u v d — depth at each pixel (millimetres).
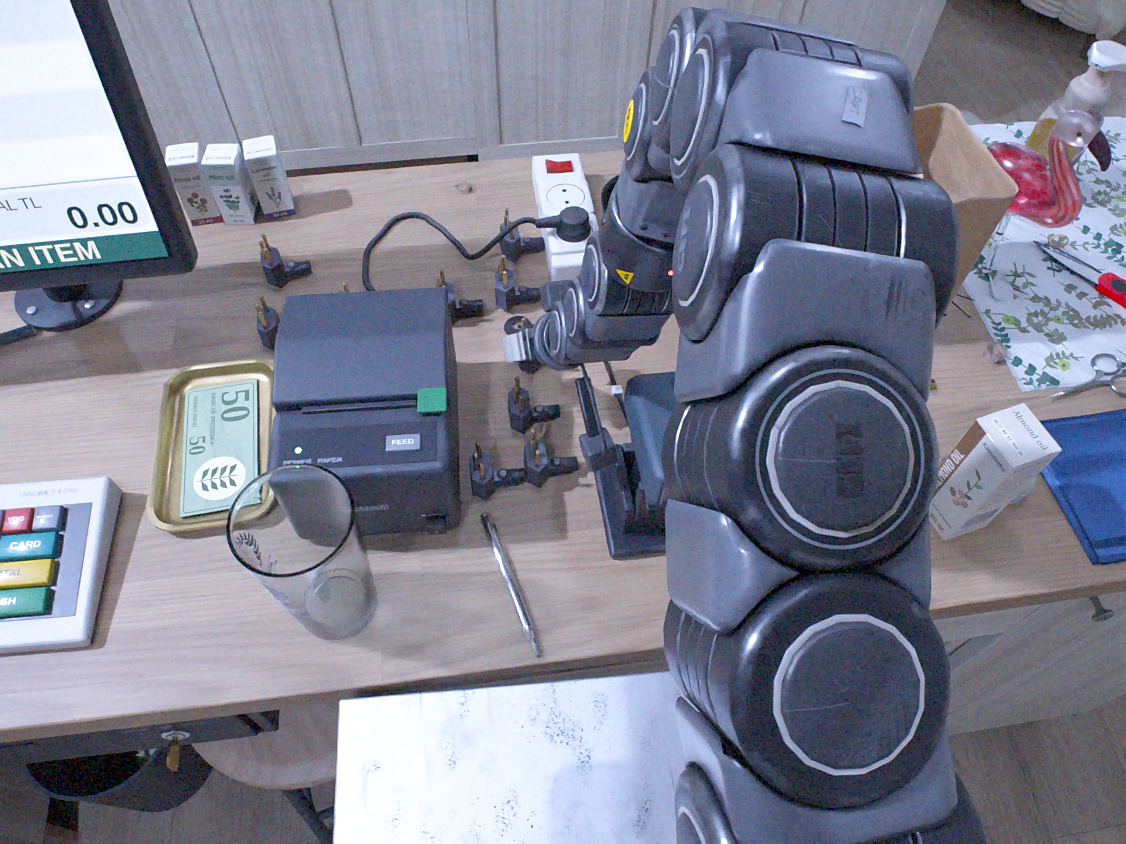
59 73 580
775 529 191
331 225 917
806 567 194
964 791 207
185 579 678
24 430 758
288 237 905
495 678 659
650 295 441
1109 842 1399
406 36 1948
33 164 623
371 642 651
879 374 195
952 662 983
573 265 837
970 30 2843
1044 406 791
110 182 642
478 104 2069
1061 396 798
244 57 1932
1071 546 706
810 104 218
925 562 201
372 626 658
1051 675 1100
